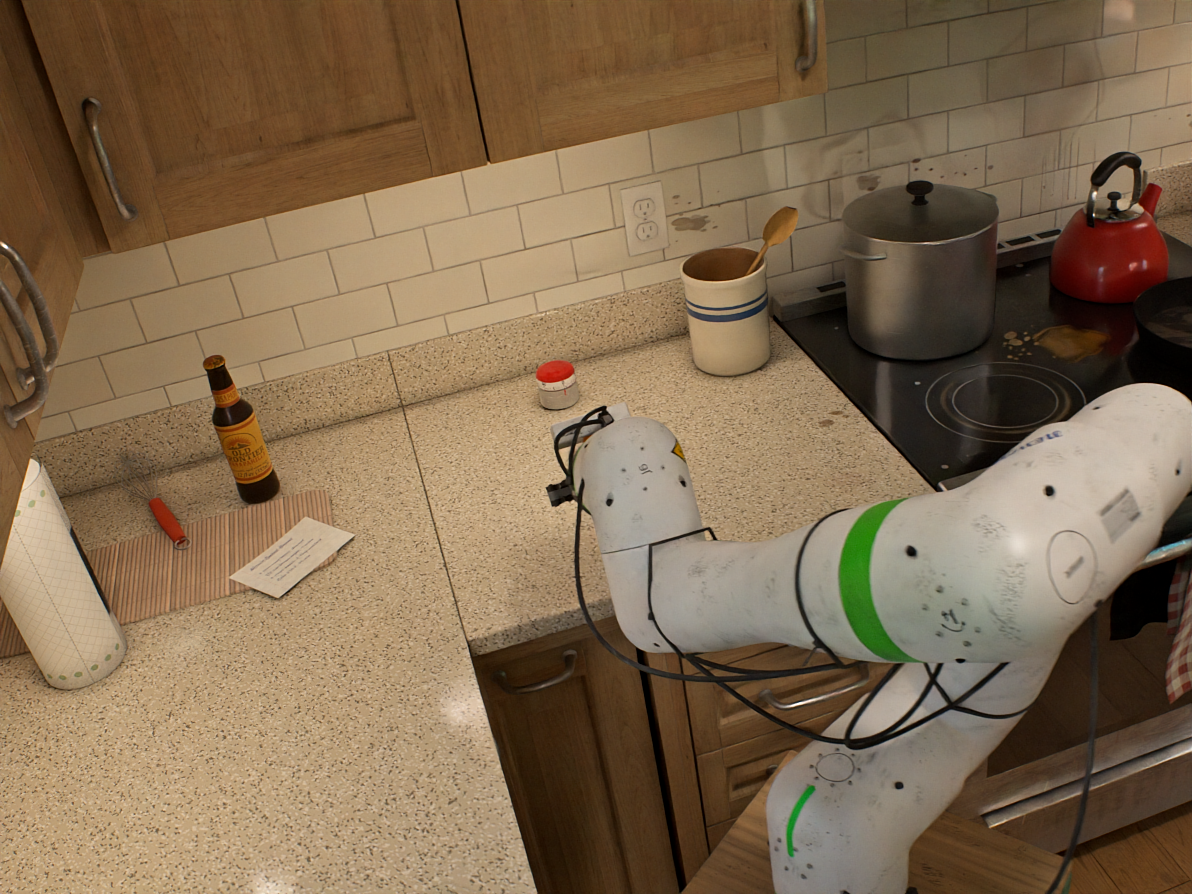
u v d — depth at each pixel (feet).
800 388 6.095
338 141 4.627
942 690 3.729
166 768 4.351
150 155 4.448
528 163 5.984
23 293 3.651
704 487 5.461
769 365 6.328
